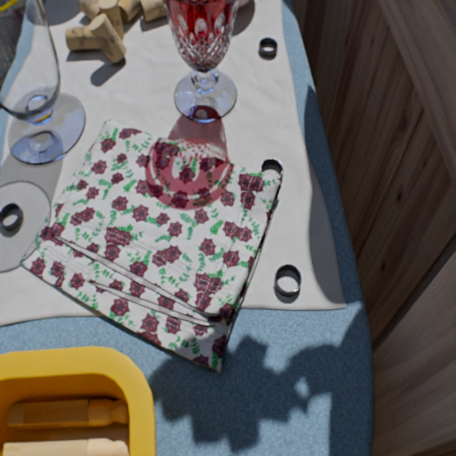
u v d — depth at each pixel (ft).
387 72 1.925
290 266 1.174
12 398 0.929
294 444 0.991
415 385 1.001
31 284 1.173
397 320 2.019
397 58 1.806
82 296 1.142
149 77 1.549
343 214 1.291
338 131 2.760
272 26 1.684
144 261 1.176
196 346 1.080
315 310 1.145
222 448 0.987
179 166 1.321
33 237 1.243
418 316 0.972
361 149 2.363
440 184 1.542
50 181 1.336
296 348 1.098
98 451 0.911
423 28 1.340
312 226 1.260
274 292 1.166
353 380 1.059
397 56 1.804
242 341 1.107
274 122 1.445
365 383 1.055
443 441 0.889
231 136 1.417
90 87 1.530
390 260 2.067
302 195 1.310
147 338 1.102
